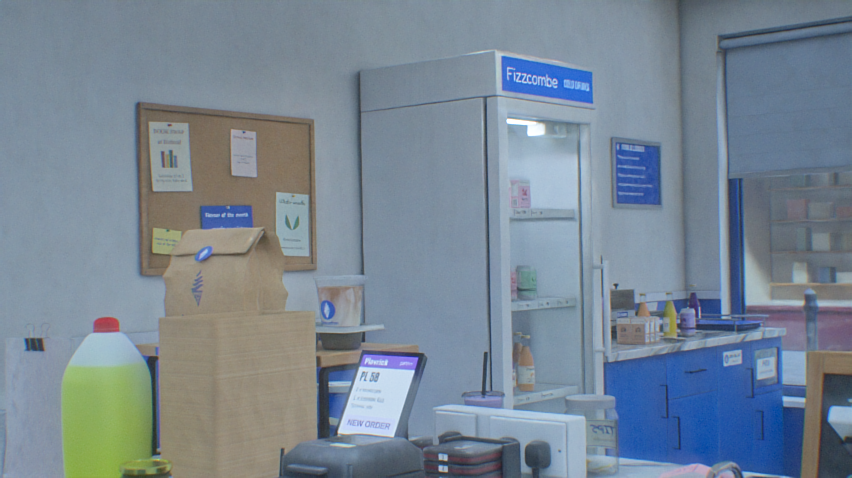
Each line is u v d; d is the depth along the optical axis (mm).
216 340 1774
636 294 5732
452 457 1736
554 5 5263
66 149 3392
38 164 3324
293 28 4069
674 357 4883
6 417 1986
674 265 6028
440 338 4051
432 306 4073
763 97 5872
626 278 5676
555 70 4145
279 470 1876
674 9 6081
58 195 3370
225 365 1789
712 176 6003
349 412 1942
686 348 4920
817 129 5698
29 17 3312
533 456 1863
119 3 3537
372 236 4254
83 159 3434
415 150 4119
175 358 1822
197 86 3752
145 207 3573
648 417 4717
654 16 5926
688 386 4967
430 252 4077
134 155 3567
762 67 5872
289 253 4014
